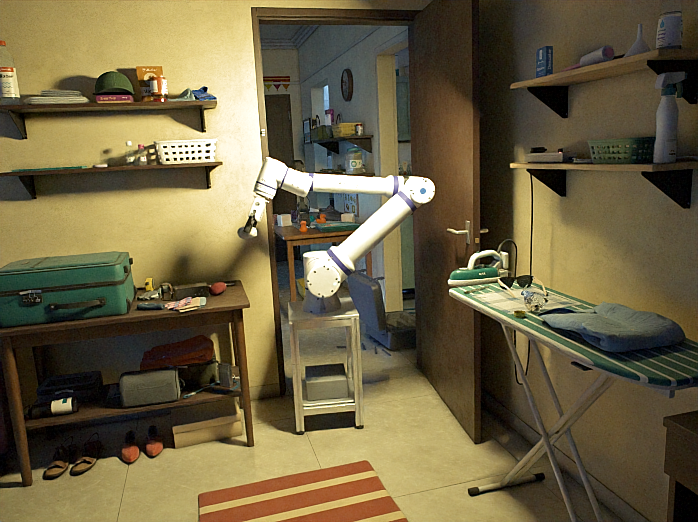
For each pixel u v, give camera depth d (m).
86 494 2.382
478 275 2.318
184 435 2.726
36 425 2.476
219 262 3.050
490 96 2.677
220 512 2.201
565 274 2.252
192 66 2.847
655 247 1.793
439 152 2.821
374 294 3.761
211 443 2.759
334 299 2.802
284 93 7.020
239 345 2.610
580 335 1.626
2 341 2.339
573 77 1.865
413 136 3.331
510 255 2.640
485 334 2.954
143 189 2.884
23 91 2.669
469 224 2.467
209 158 2.917
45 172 2.547
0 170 2.699
